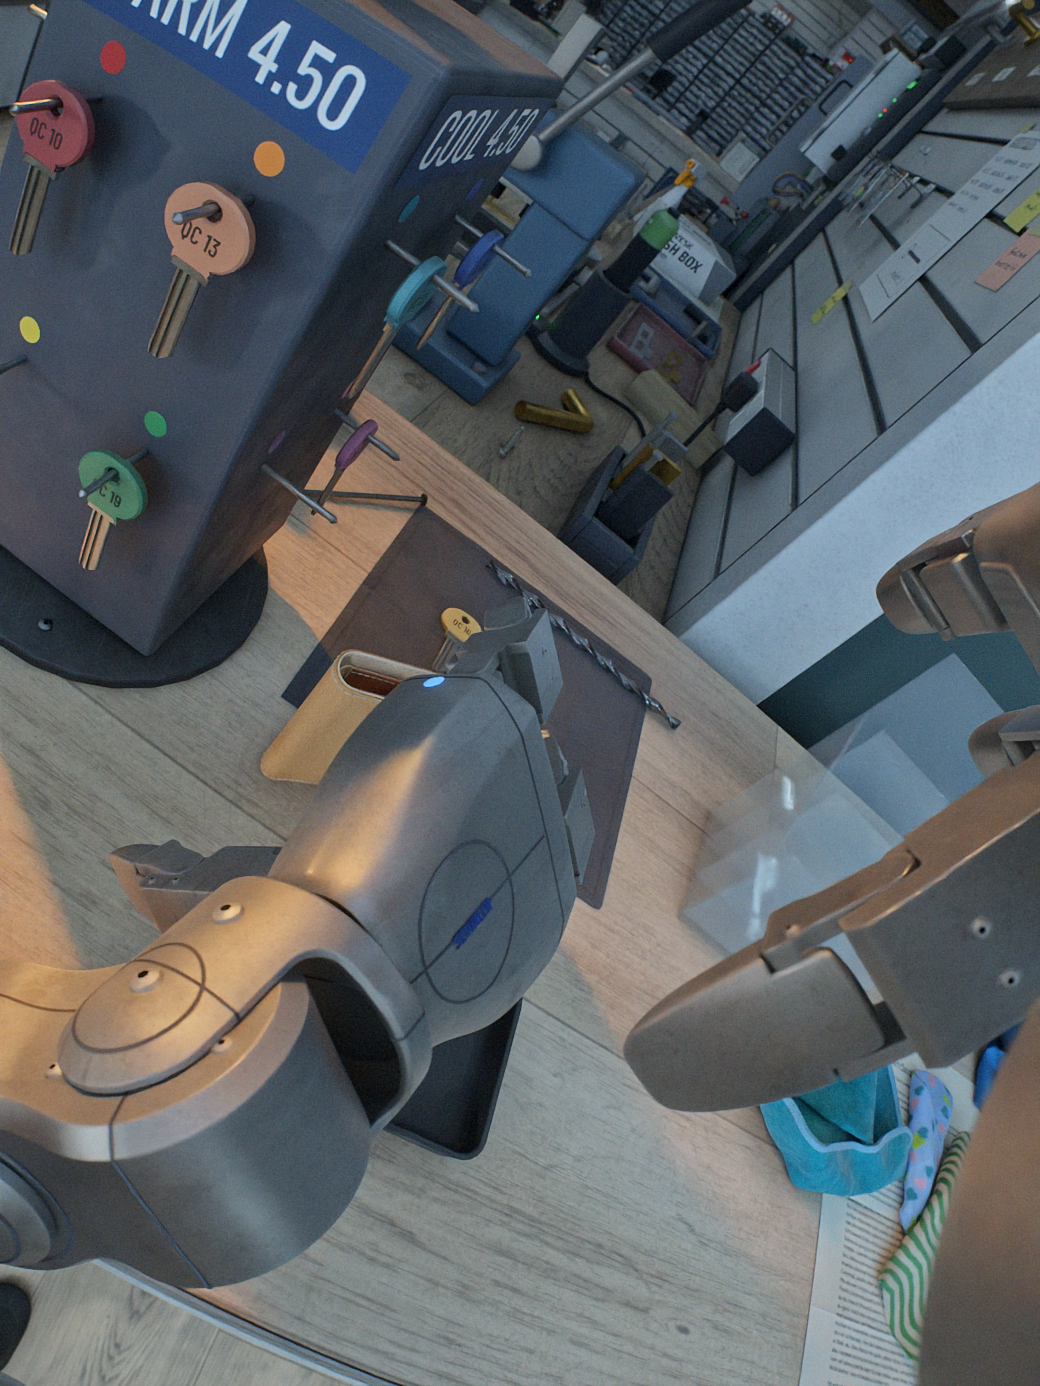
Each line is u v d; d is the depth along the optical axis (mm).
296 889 155
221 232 187
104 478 245
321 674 422
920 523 581
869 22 4837
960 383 527
